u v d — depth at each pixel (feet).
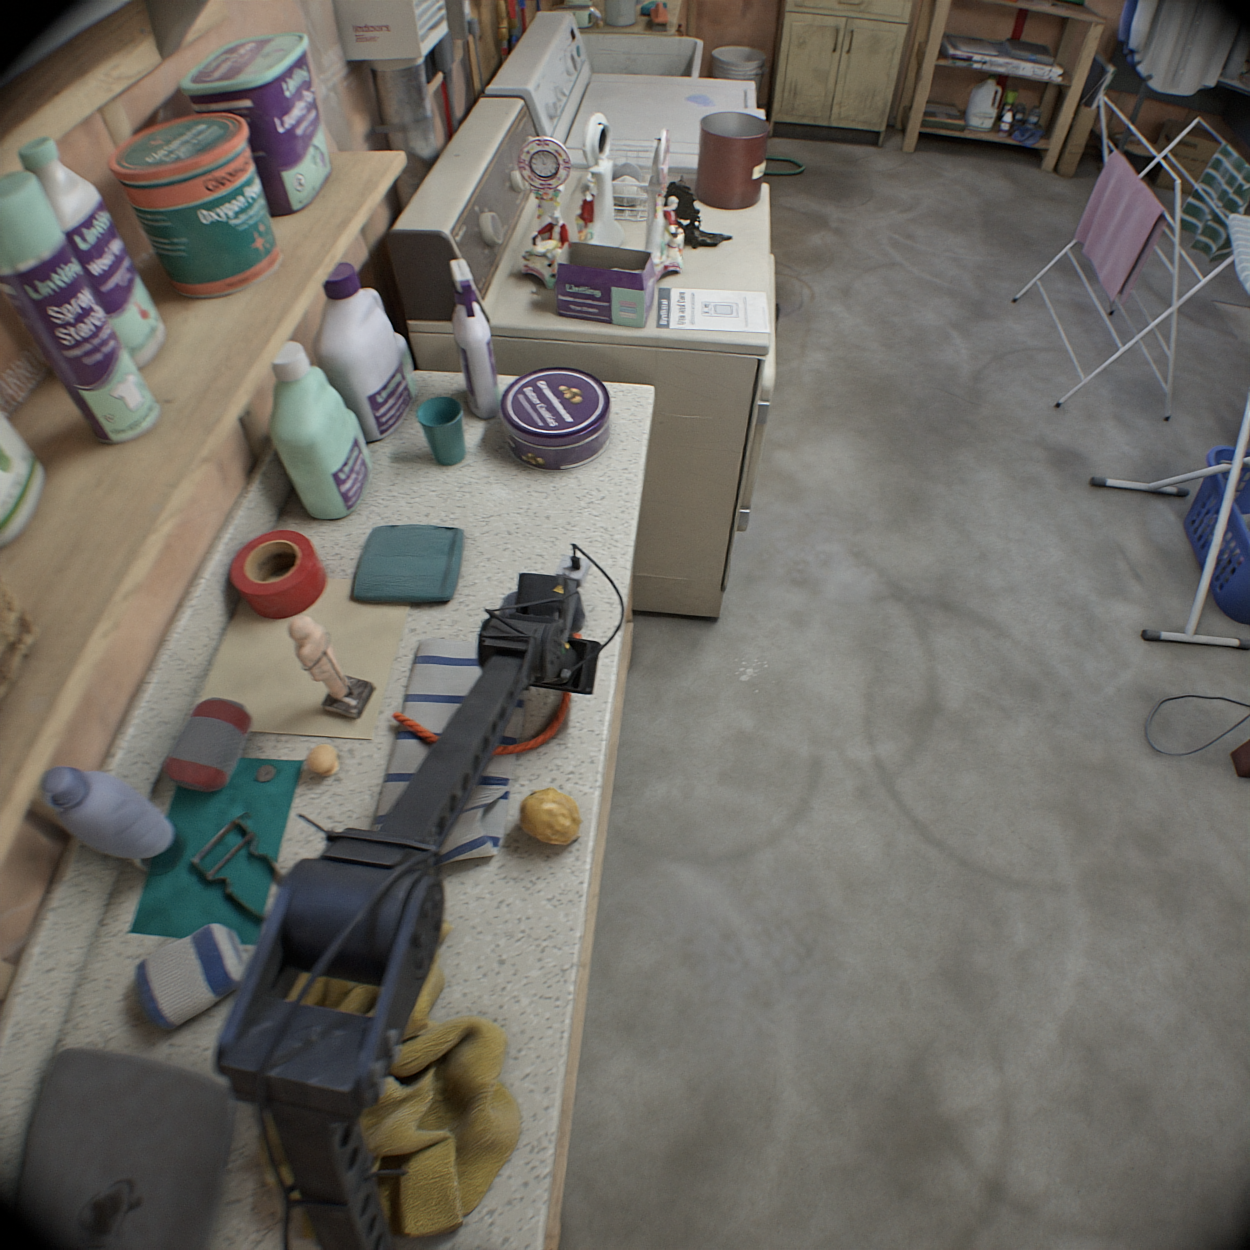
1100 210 8.226
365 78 4.325
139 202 2.232
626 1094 4.826
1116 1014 5.088
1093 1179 4.479
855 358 9.315
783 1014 5.124
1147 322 10.126
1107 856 5.767
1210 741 5.830
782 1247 4.318
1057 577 7.377
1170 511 7.960
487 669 2.290
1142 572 7.445
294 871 1.358
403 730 3.191
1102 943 5.382
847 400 8.841
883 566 7.409
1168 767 6.209
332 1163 1.198
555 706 3.311
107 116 2.371
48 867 2.551
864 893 5.608
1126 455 8.455
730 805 5.987
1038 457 8.373
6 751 1.545
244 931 2.737
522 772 3.133
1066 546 7.616
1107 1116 4.703
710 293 4.781
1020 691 6.624
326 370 3.837
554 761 3.163
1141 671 6.763
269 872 2.869
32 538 1.900
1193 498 8.093
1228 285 10.957
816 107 12.535
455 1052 2.436
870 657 6.803
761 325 4.589
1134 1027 5.032
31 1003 2.336
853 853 5.782
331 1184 1.232
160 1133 2.251
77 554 1.869
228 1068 1.110
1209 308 10.487
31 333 1.783
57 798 2.284
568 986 2.669
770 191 11.875
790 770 6.166
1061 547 7.606
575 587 2.991
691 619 7.008
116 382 1.985
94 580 1.820
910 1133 4.689
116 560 1.858
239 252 2.467
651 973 5.269
